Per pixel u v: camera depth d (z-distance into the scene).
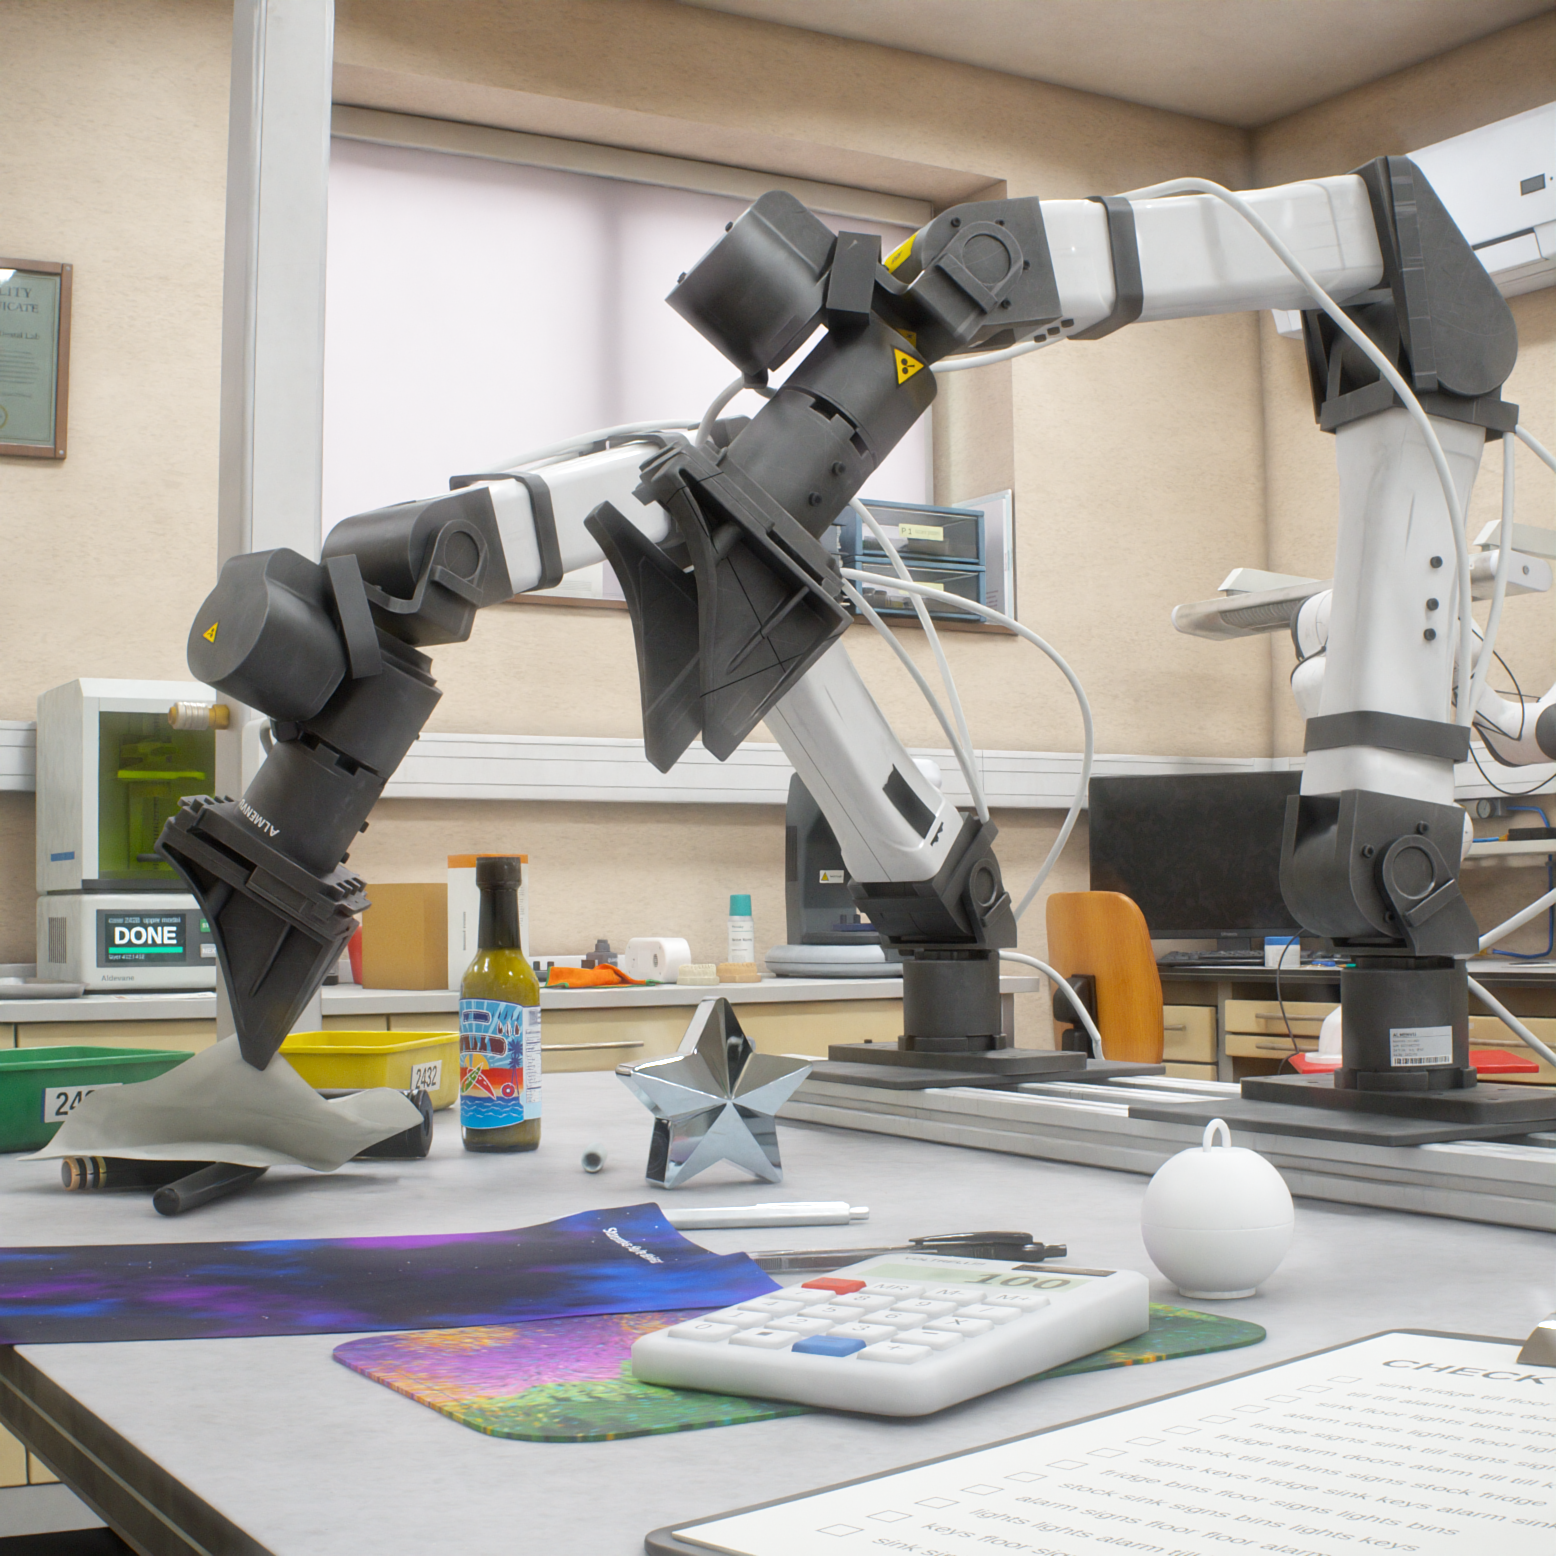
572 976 3.591
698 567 0.960
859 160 4.662
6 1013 3.024
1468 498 1.114
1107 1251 0.910
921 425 4.932
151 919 3.392
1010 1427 0.599
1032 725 4.750
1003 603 4.731
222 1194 1.089
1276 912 4.535
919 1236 0.963
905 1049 1.477
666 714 1.039
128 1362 0.686
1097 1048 1.553
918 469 4.922
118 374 3.804
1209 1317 0.746
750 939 4.001
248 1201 1.088
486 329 4.418
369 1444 0.583
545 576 1.175
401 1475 0.550
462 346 4.390
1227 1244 0.777
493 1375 0.666
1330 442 4.944
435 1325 0.755
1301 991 4.404
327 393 4.244
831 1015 3.718
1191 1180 0.787
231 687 1.046
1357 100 4.866
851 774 1.386
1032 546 4.774
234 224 1.912
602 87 4.308
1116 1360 0.678
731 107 4.453
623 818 4.257
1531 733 3.460
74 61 3.781
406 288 4.335
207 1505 0.522
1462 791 4.526
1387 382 1.099
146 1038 3.144
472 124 4.396
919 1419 0.611
